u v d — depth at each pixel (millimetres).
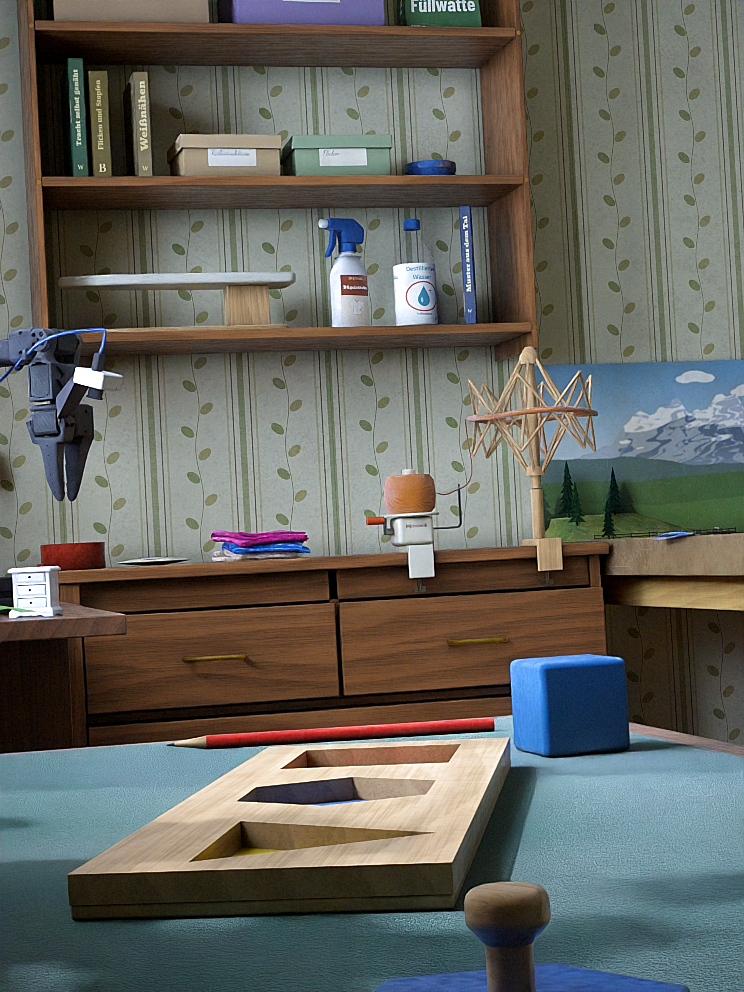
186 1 3486
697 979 395
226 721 3223
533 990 343
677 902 477
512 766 782
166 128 3688
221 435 3691
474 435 3417
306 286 3743
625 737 811
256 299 3575
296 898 487
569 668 806
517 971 341
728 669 3925
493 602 3344
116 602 3212
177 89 3696
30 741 2324
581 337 3876
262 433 3710
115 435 3642
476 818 573
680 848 558
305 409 3733
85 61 3626
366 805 597
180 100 3697
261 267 3722
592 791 693
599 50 3909
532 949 344
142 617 3196
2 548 3583
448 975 370
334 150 3565
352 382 3757
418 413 3787
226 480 3690
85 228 3643
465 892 506
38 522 3601
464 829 536
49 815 705
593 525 3769
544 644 3364
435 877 483
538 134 3870
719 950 421
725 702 3921
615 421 3881
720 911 463
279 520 3712
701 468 3922
